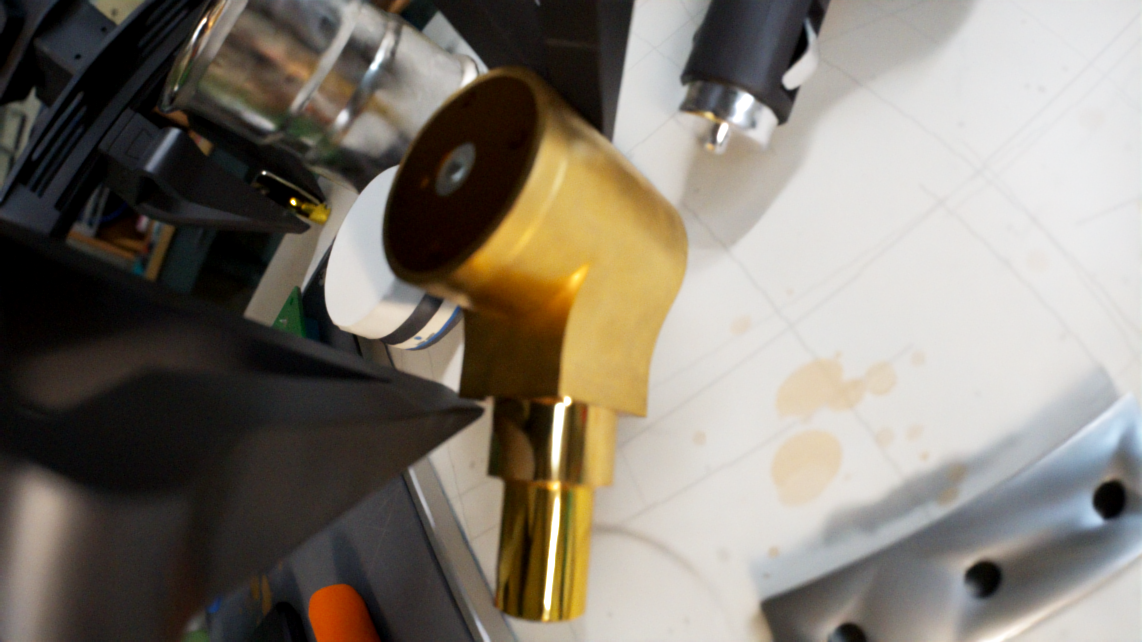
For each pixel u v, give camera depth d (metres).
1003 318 0.057
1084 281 0.050
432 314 0.114
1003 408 0.054
